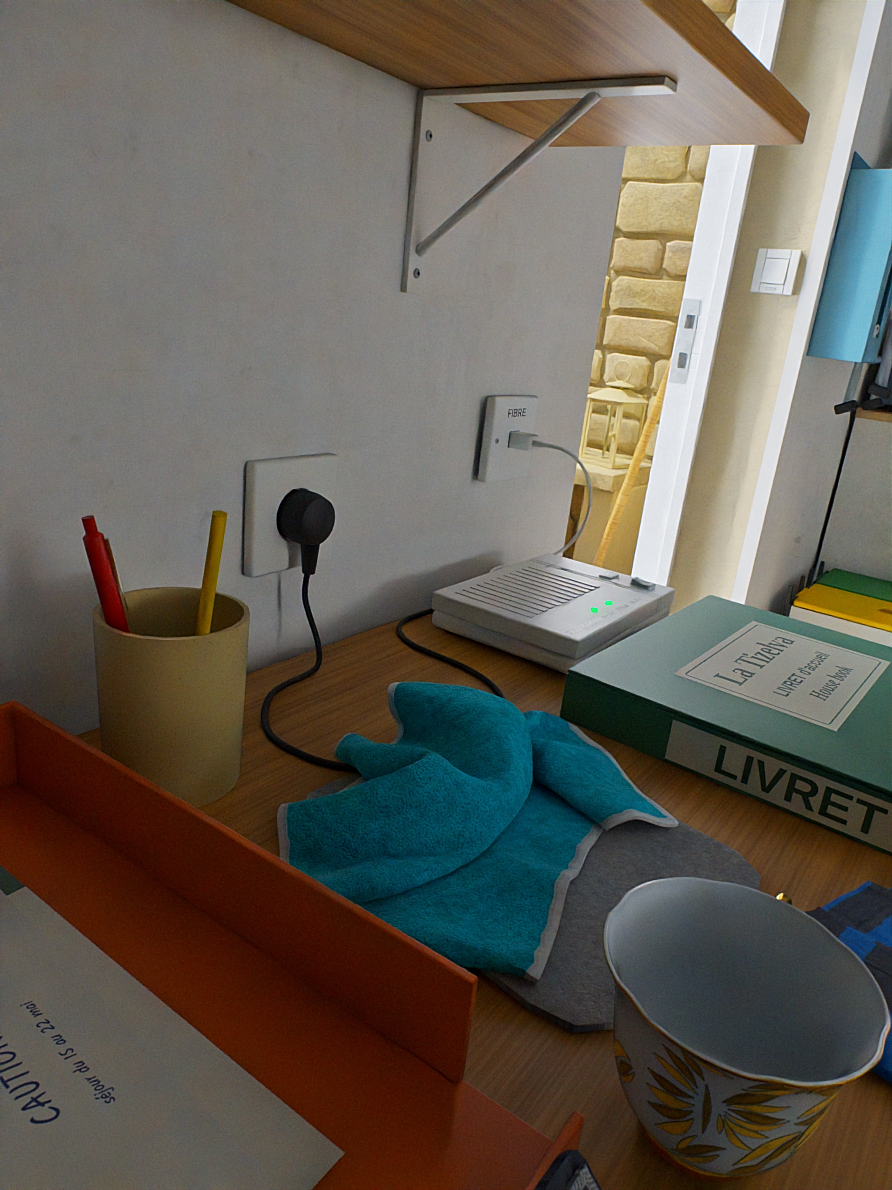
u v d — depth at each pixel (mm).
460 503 796
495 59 510
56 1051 288
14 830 402
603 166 842
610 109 596
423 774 412
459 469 779
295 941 331
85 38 410
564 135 696
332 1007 323
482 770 448
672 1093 253
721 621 710
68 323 441
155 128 451
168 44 444
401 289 645
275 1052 301
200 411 525
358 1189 258
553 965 356
